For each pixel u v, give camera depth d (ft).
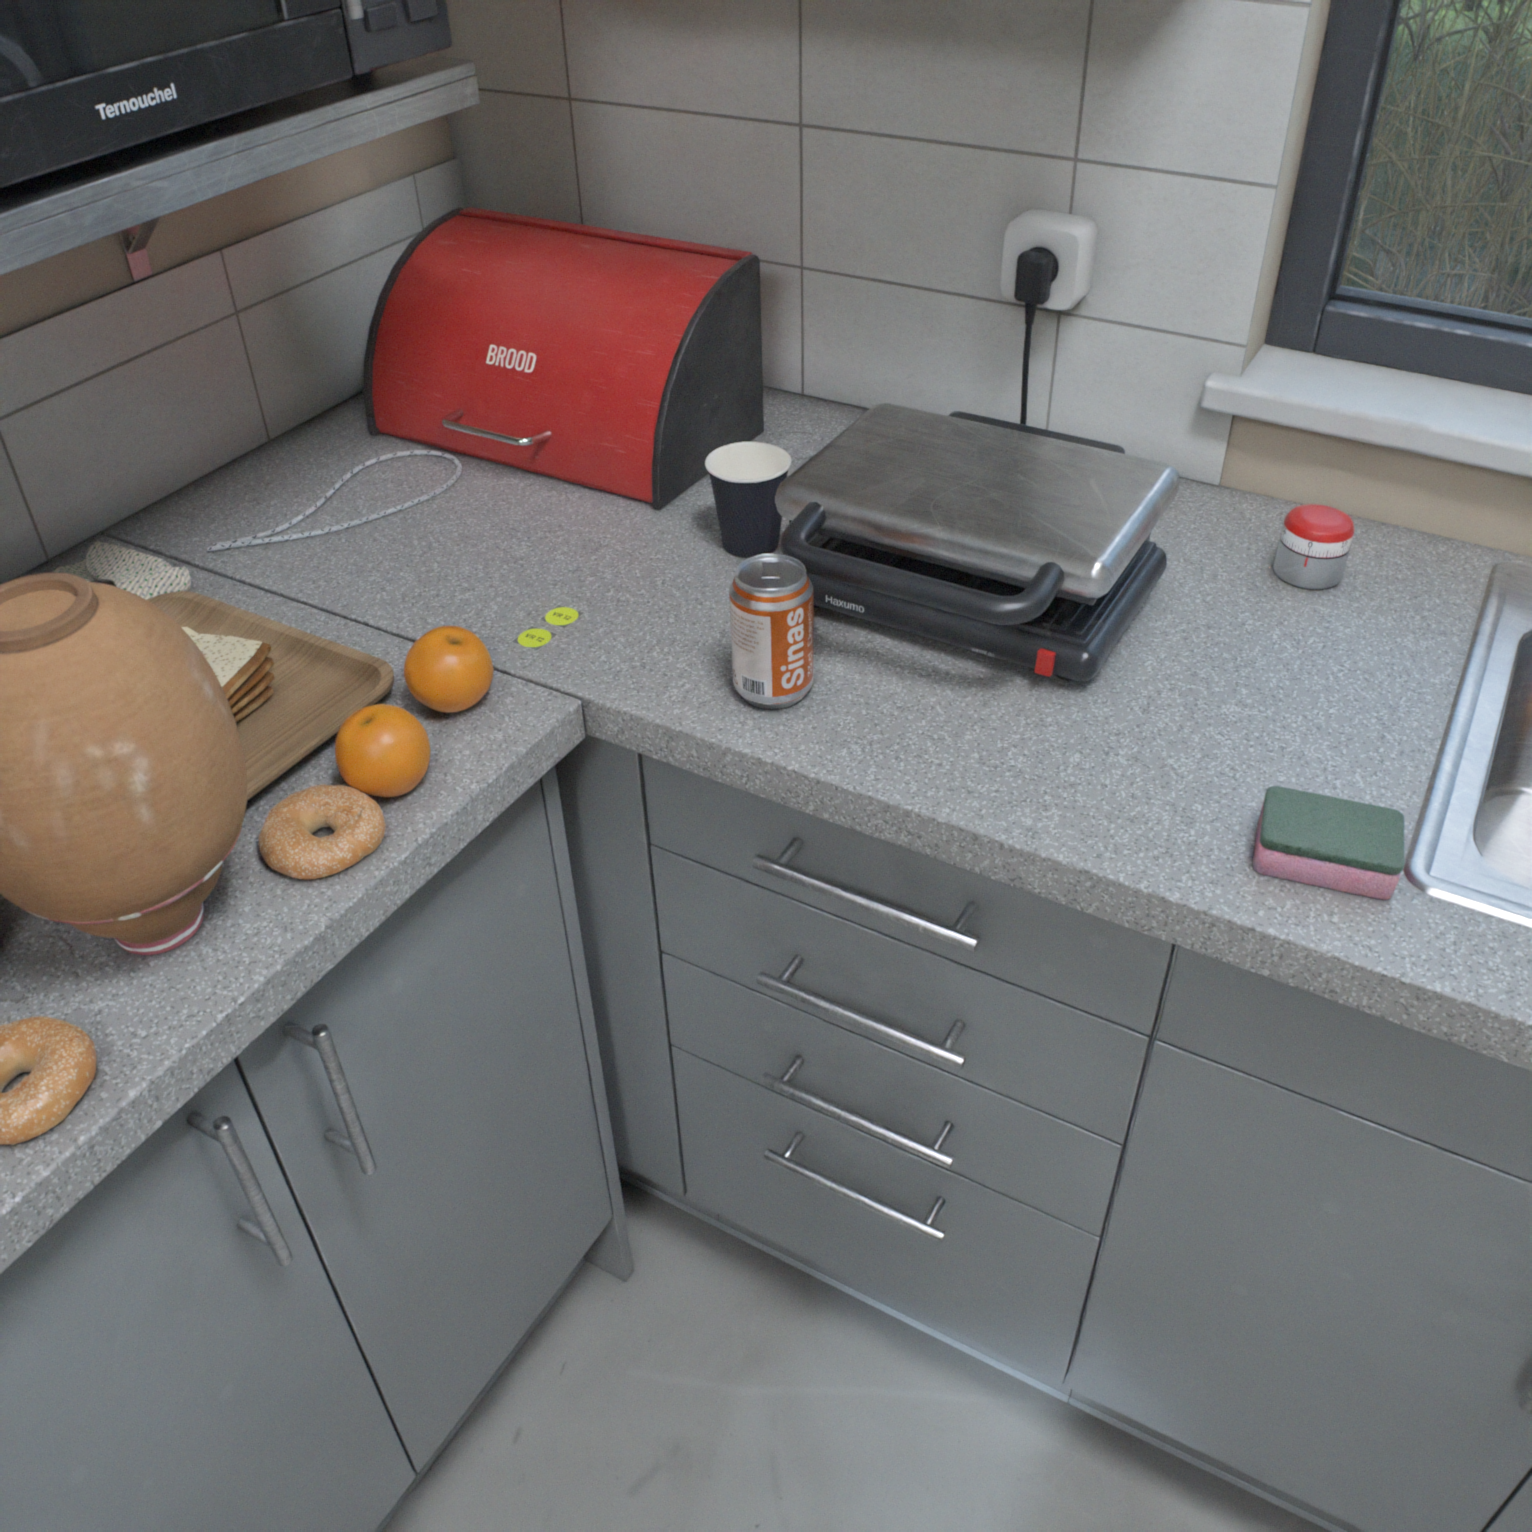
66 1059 2.641
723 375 4.592
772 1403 5.166
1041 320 4.550
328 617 4.050
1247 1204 3.673
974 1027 3.842
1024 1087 3.878
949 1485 4.905
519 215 4.969
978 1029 3.838
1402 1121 3.225
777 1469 4.968
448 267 4.809
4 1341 2.730
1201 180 4.037
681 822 4.000
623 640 3.912
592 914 4.519
